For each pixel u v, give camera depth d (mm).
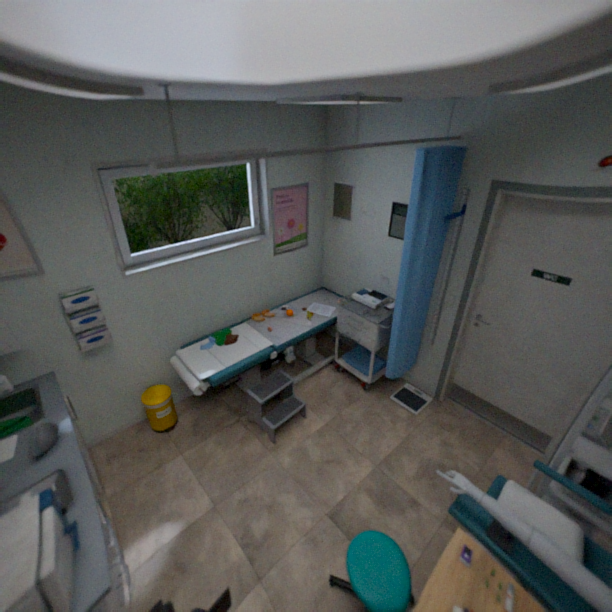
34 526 1357
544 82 1248
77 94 1441
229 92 1586
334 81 1053
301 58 398
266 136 2991
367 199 3315
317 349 4209
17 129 1977
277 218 3413
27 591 1228
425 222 2492
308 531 2386
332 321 3543
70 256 2342
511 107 2208
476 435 3082
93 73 942
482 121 2344
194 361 2946
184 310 3111
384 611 1664
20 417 2363
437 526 2411
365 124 3054
